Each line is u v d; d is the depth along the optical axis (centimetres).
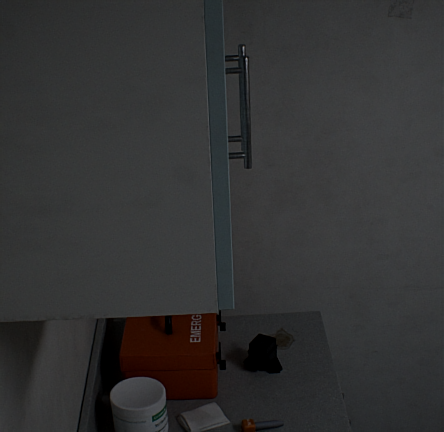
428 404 224.2
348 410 223.7
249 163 121.4
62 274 87.6
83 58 78.0
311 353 180.5
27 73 78.3
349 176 194.7
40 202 84.0
